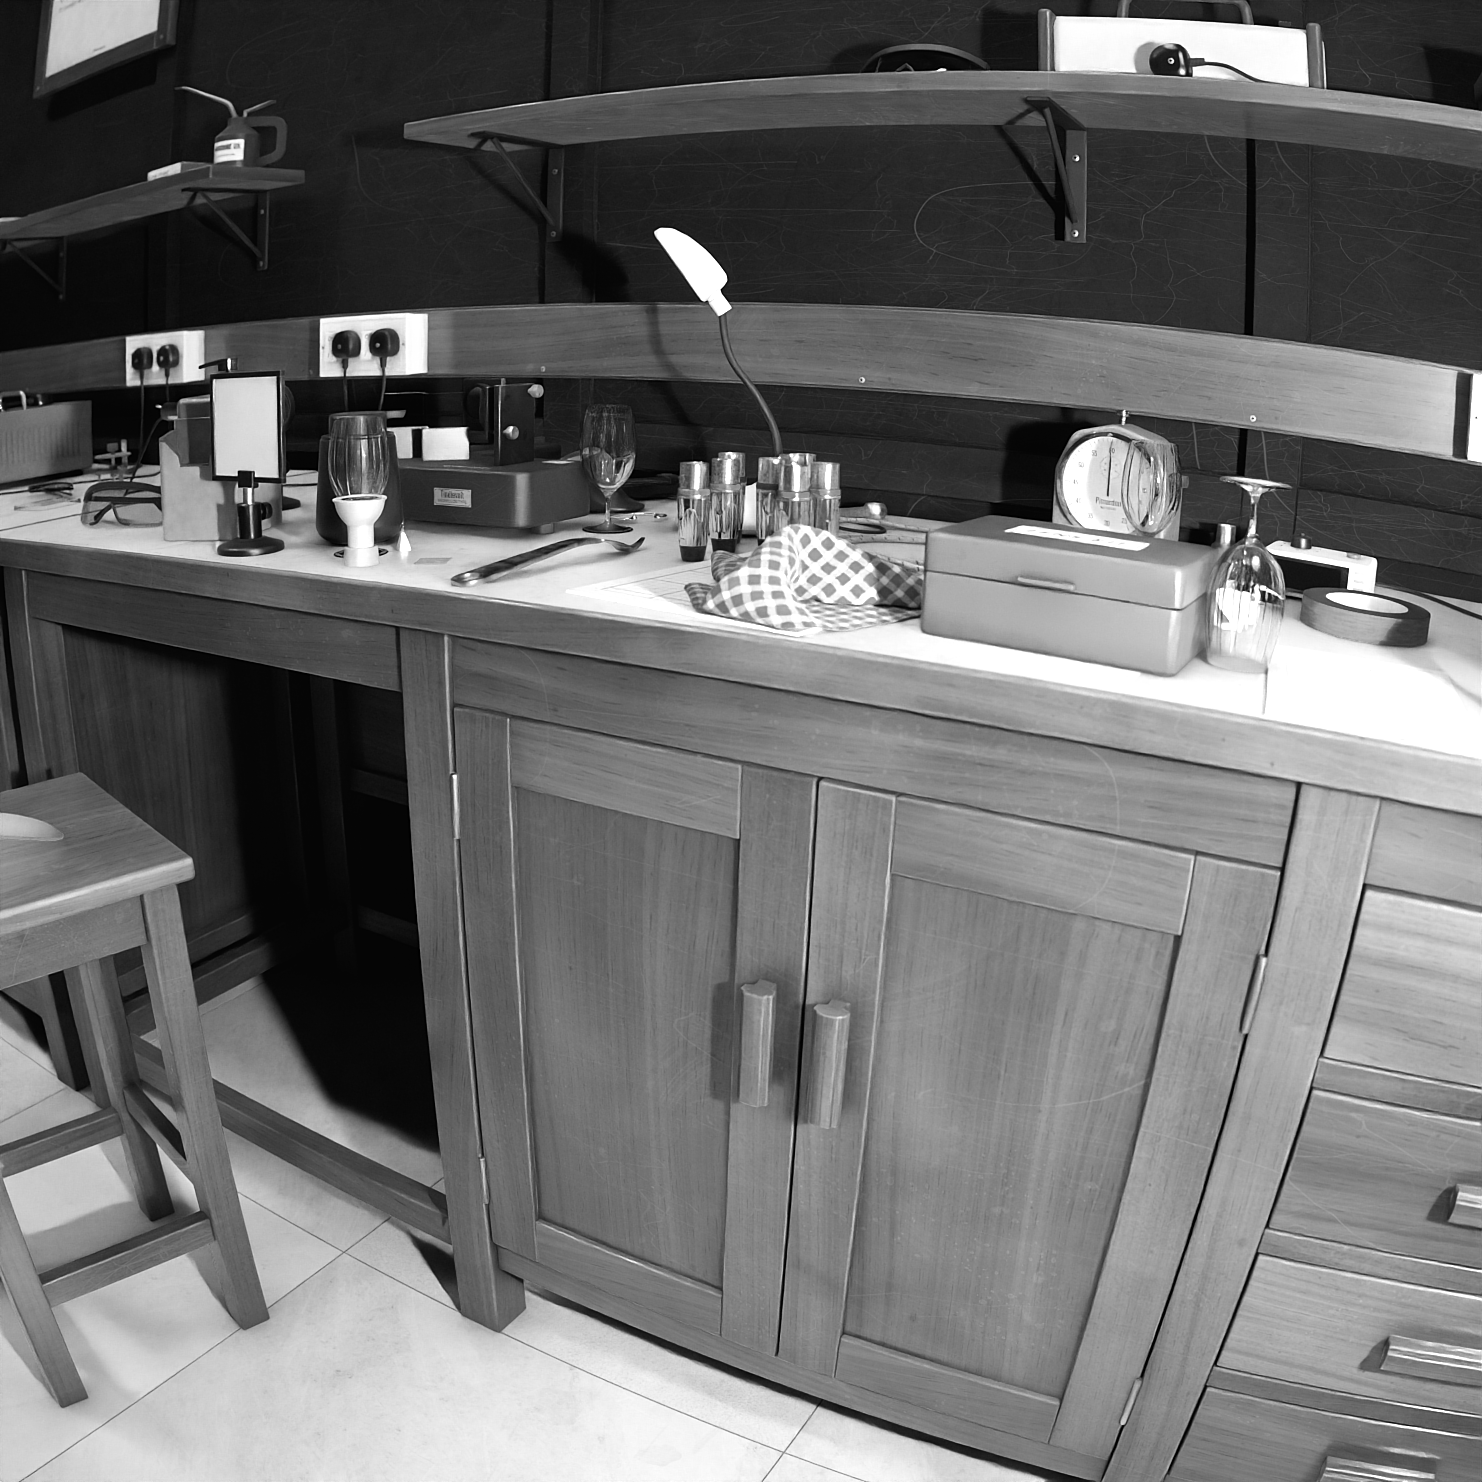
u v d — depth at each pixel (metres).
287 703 1.985
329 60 1.745
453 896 1.129
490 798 1.078
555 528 1.328
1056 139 1.163
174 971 1.122
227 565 1.137
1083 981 0.859
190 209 1.978
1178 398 1.226
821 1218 1.025
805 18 1.376
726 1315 1.116
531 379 1.718
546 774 1.040
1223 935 0.791
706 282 1.229
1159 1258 0.873
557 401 1.677
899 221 1.403
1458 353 1.124
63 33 2.005
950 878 0.883
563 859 1.064
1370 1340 0.794
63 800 1.217
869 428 1.499
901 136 1.369
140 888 1.063
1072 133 1.242
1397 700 0.765
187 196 1.809
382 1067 1.831
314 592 1.083
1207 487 1.292
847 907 0.931
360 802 2.018
